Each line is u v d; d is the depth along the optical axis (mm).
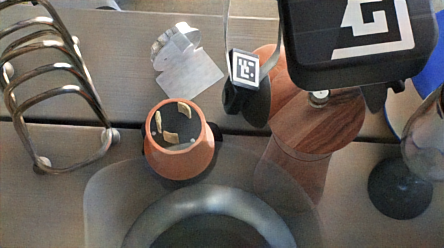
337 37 245
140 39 685
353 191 629
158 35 686
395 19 245
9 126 656
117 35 687
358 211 622
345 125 444
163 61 642
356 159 639
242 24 689
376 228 617
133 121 656
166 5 1492
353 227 617
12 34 689
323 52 244
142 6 1492
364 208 623
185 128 578
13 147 648
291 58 246
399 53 241
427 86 553
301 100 445
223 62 675
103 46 683
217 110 658
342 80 255
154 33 687
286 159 502
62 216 625
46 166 619
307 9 249
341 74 249
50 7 591
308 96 436
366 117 653
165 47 621
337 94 447
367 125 650
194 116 581
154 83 668
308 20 248
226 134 651
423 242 612
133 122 656
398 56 241
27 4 1314
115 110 659
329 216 621
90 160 620
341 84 259
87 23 692
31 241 617
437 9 1479
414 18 244
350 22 246
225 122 653
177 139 566
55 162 642
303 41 246
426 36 242
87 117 657
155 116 558
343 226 618
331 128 441
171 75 670
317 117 441
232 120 654
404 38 243
